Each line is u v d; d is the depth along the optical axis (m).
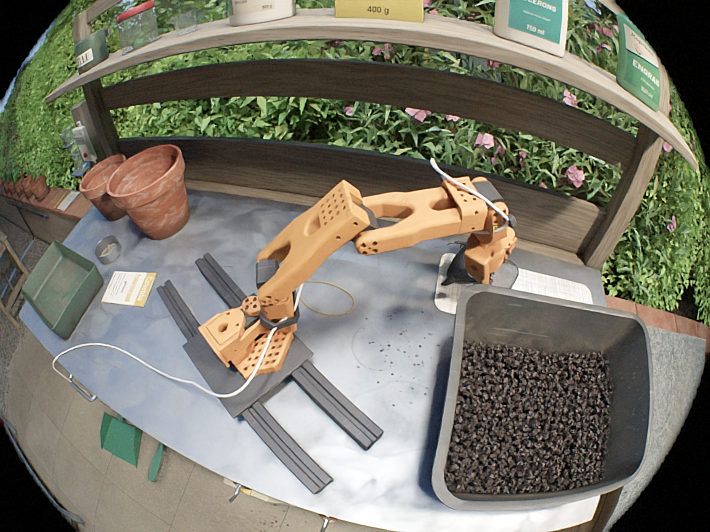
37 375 1.184
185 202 0.626
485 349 0.429
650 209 0.867
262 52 1.163
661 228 0.866
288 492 0.339
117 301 0.522
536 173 1.094
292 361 0.420
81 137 0.710
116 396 0.409
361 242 0.299
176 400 0.415
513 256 0.567
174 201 0.581
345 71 0.460
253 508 0.937
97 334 0.480
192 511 0.899
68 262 0.593
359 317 0.502
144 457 1.024
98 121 0.635
